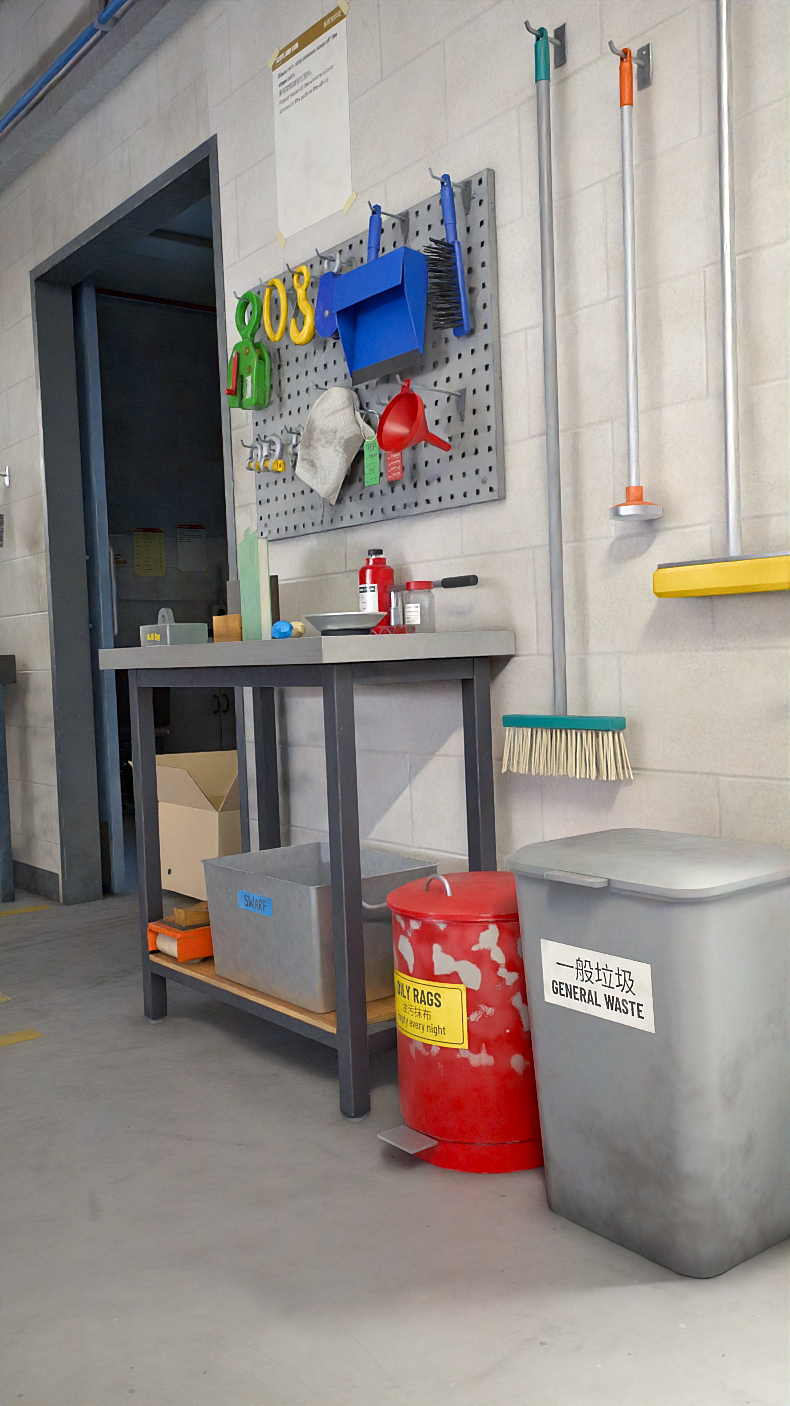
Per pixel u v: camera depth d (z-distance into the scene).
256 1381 1.376
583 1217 1.695
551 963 1.693
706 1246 1.549
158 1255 1.671
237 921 2.410
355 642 2.047
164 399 7.619
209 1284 1.589
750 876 1.545
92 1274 1.629
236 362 2.812
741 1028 1.563
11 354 4.221
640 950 1.559
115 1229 1.753
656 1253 1.592
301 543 2.839
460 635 2.191
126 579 7.465
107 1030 2.690
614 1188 1.641
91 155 3.619
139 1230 1.746
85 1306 1.550
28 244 4.042
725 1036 1.543
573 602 2.152
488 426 2.304
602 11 2.029
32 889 4.347
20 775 4.384
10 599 4.366
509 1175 1.874
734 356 1.791
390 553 2.569
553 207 2.140
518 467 2.245
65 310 4.077
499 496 2.265
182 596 7.700
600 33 2.035
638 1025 1.574
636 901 1.556
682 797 1.982
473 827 2.291
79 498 4.109
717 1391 1.326
